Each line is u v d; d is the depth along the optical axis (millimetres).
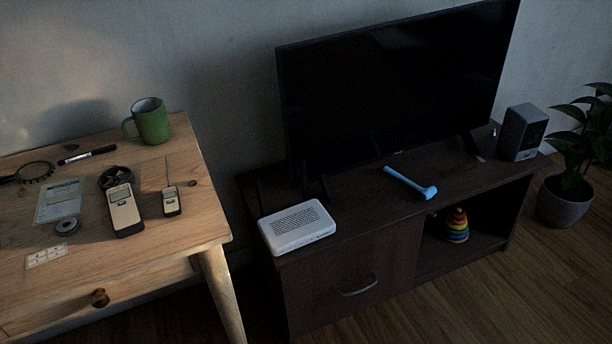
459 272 1584
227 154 1331
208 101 1199
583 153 1539
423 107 1251
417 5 1285
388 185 1284
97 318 1508
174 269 851
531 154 1324
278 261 1088
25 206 896
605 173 1950
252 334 1443
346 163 1260
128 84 1081
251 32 1130
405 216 1181
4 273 758
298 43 979
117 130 1106
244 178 1352
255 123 1305
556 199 1626
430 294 1520
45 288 727
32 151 1056
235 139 1310
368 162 1296
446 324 1426
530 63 1647
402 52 1101
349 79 1085
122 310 1534
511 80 1661
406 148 1328
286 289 1175
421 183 1282
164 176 946
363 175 1327
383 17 1263
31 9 904
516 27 1503
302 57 994
